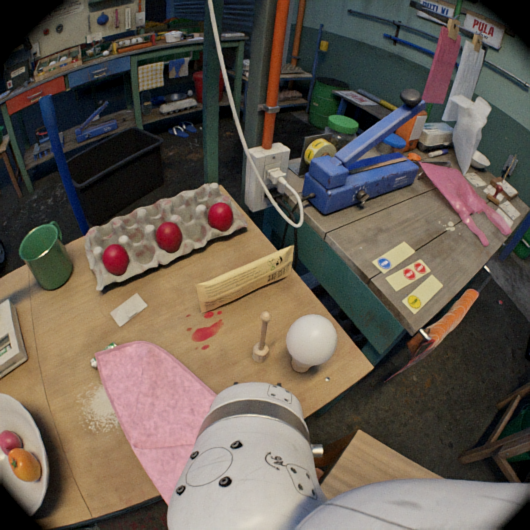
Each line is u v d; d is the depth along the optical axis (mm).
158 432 324
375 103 2081
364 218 622
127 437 315
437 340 528
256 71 419
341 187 576
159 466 287
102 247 475
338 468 394
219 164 2006
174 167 1950
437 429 1025
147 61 3163
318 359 327
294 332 334
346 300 606
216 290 415
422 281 529
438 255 580
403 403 1101
